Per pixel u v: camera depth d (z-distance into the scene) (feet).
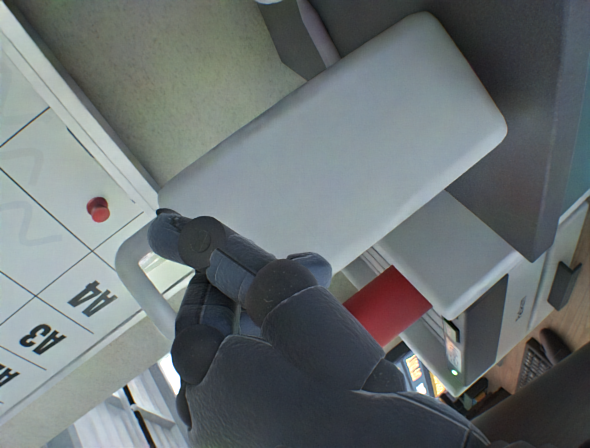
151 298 0.954
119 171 1.709
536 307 2.214
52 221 1.926
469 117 0.906
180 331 0.493
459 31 0.952
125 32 1.680
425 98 0.891
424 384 3.964
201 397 0.455
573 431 1.505
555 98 0.832
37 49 1.286
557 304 2.141
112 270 2.270
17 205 1.788
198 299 0.524
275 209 0.855
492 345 2.150
